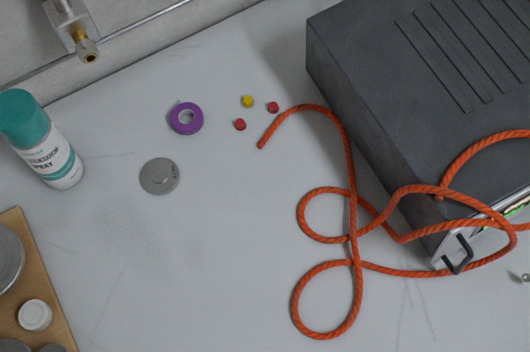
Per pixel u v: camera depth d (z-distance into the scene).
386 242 0.943
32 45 0.950
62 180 0.978
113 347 0.908
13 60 0.956
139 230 0.974
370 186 0.979
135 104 1.061
